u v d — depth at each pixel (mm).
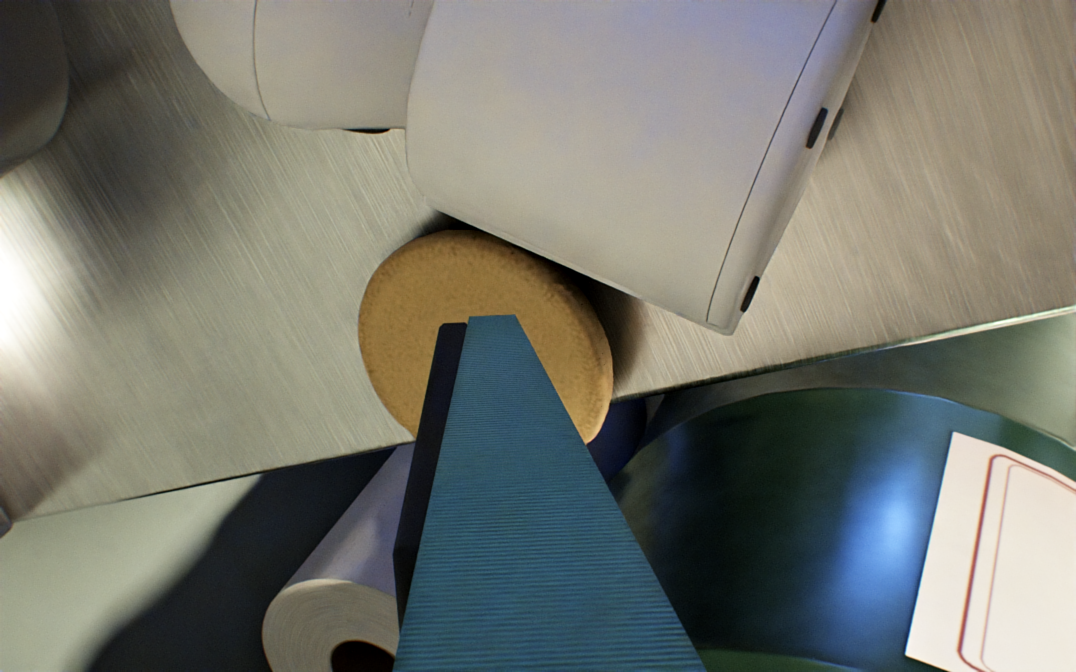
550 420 61
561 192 259
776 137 239
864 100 311
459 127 260
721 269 256
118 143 407
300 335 419
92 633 592
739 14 243
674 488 500
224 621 659
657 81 243
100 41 389
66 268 445
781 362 357
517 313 358
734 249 249
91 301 448
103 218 426
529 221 271
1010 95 298
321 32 264
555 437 59
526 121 253
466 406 64
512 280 354
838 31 241
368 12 263
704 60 242
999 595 413
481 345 77
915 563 421
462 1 251
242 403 446
